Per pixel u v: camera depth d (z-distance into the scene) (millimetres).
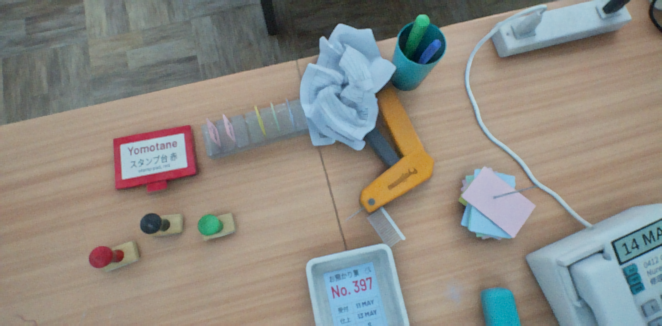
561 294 440
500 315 437
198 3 1632
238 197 511
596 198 523
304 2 1646
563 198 522
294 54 1575
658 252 447
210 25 1604
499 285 488
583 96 565
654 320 440
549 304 474
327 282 479
